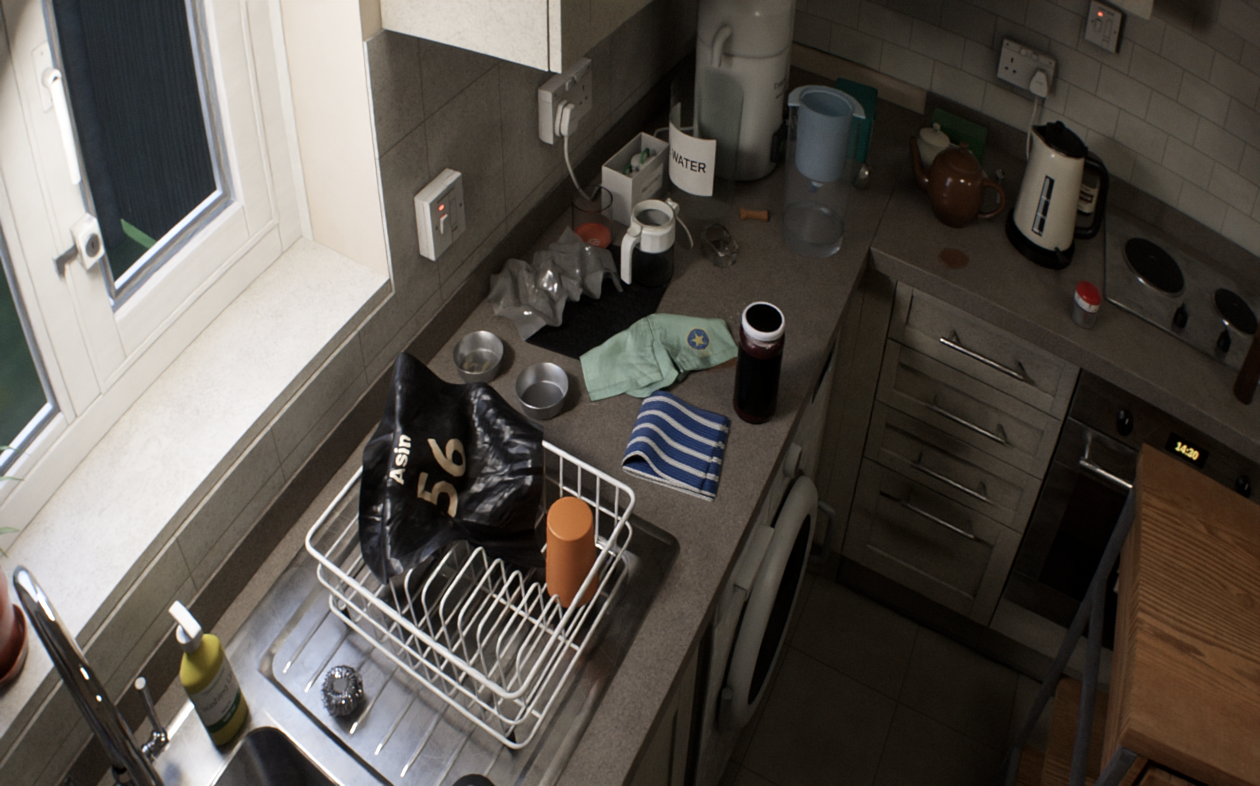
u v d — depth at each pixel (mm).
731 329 1519
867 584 2299
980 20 1909
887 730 2045
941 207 1744
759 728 2054
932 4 1959
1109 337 1560
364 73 1115
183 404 1105
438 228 1315
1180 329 1583
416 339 1389
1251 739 884
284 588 1127
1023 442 1766
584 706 1042
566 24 983
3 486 888
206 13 1059
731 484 1289
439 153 1316
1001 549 1920
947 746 2008
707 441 1334
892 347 1835
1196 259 1793
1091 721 1209
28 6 753
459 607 1136
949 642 2211
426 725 1019
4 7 713
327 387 1212
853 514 2120
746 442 1345
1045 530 1799
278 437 1135
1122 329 1581
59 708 818
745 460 1320
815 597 2311
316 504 1232
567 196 1740
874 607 2289
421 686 1052
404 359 1133
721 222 1736
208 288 1196
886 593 2277
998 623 2028
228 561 1081
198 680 890
